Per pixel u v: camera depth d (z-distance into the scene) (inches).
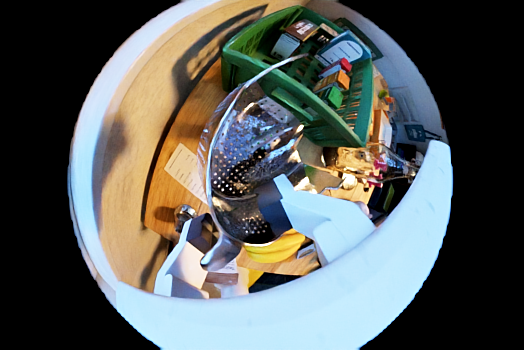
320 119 8.15
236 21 6.19
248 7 4.01
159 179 11.26
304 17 5.70
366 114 7.98
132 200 9.27
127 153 6.43
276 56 10.23
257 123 2.57
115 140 4.33
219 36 7.27
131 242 9.64
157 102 7.37
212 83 10.48
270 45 9.99
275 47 8.77
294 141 2.78
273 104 2.63
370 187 17.17
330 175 3.07
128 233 8.86
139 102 5.12
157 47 2.09
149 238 17.05
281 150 2.83
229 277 9.32
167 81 6.75
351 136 7.60
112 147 4.23
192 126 11.08
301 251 17.09
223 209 2.43
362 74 8.47
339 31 5.53
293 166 3.84
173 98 9.47
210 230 2.38
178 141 11.05
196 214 12.84
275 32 9.27
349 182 16.11
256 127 2.57
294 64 11.18
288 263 17.38
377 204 51.89
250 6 3.89
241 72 6.92
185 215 12.07
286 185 2.02
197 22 3.05
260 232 2.30
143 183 11.12
